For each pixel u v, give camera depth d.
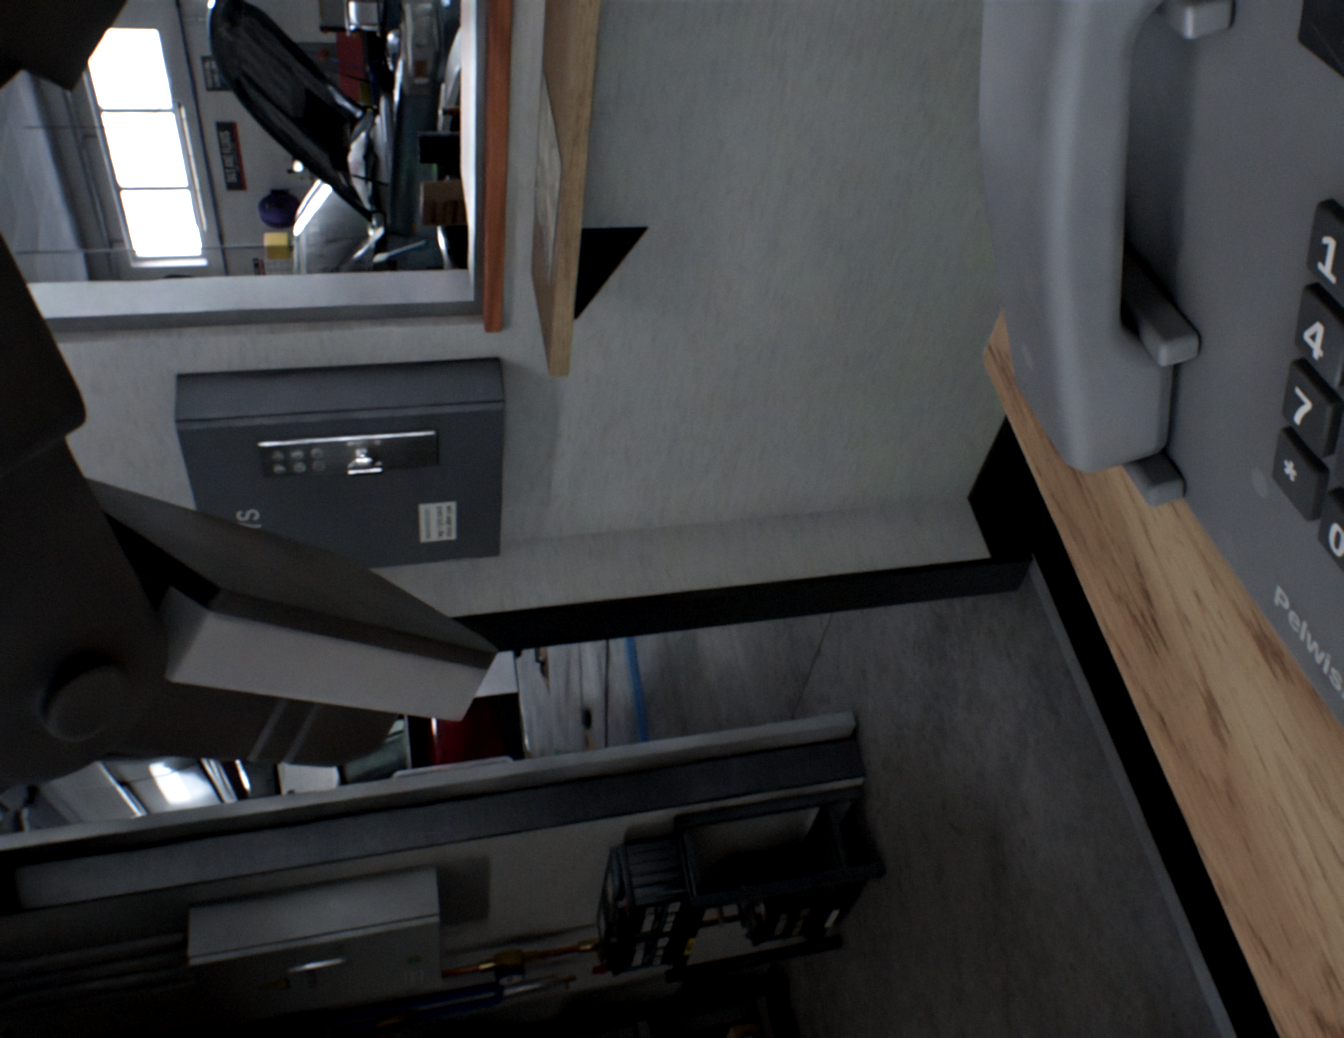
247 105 7.618
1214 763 0.396
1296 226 0.267
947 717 3.026
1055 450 0.477
